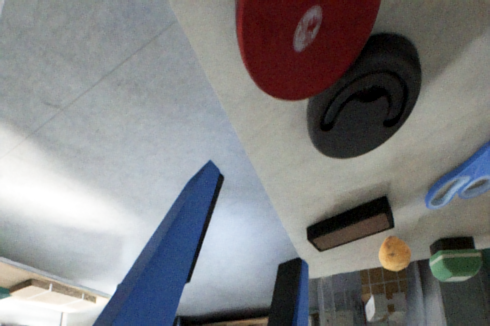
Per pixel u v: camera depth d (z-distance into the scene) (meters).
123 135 1.173
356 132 0.256
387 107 0.233
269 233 1.949
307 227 0.447
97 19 0.798
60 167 1.347
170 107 1.054
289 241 2.060
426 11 0.189
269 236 1.989
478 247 0.521
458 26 0.197
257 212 1.707
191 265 0.054
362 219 0.388
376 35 0.199
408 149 0.301
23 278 2.259
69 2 0.762
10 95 1.009
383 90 0.224
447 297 1.514
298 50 0.149
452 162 0.319
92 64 0.911
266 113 0.260
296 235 0.477
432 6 0.186
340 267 0.610
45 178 1.419
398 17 0.192
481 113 0.261
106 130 1.149
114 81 0.962
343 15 0.135
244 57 0.151
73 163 1.322
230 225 1.848
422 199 0.383
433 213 0.415
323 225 0.428
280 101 0.249
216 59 0.216
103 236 1.984
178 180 1.435
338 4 0.131
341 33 0.142
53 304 2.775
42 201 1.599
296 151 0.303
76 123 1.118
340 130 0.254
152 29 0.821
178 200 0.061
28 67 0.919
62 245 2.113
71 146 1.227
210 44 0.207
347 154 0.280
